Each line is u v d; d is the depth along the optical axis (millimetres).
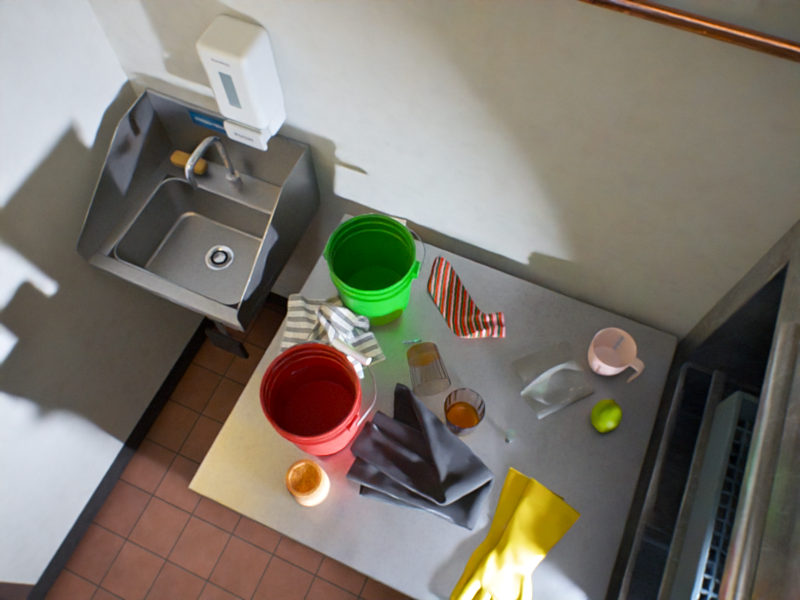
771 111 891
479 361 1367
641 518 1236
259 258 1411
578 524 1222
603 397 1329
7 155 1287
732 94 894
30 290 1480
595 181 1155
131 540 2084
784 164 956
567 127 1074
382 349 1382
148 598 2009
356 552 1205
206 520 2108
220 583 2025
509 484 1251
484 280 1451
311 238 1841
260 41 1156
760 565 707
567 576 1183
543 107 1058
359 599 2000
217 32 1157
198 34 1271
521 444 1289
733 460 1508
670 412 1326
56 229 1486
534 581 1180
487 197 1329
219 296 1646
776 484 743
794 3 759
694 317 1384
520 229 1377
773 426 740
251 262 1688
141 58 1426
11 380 1529
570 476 1261
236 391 2299
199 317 2286
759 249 1128
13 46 1211
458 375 1354
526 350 1377
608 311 1416
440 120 1190
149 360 2078
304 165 1452
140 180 1615
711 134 965
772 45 775
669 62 893
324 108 1304
